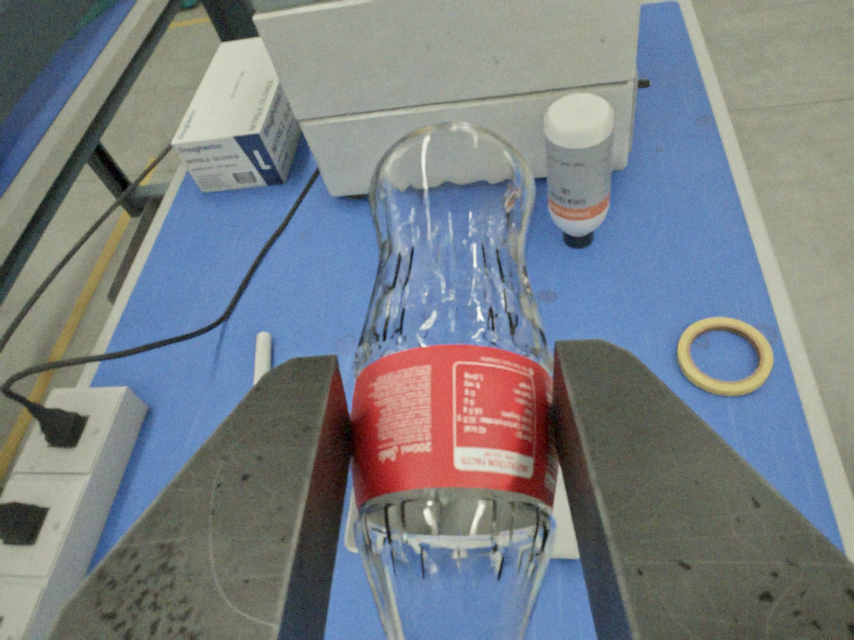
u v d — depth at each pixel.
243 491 0.104
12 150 0.968
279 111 0.816
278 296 0.706
